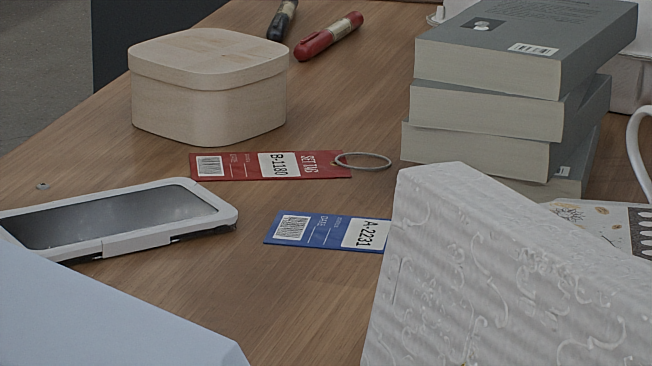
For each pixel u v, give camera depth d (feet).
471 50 3.767
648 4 4.436
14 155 4.134
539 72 3.707
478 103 3.762
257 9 5.491
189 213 3.701
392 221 2.230
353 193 3.942
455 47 3.783
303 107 4.540
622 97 4.512
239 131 4.248
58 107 13.291
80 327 2.772
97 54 12.435
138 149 4.195
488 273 2.048
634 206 3.280
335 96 4.637
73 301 2.867
